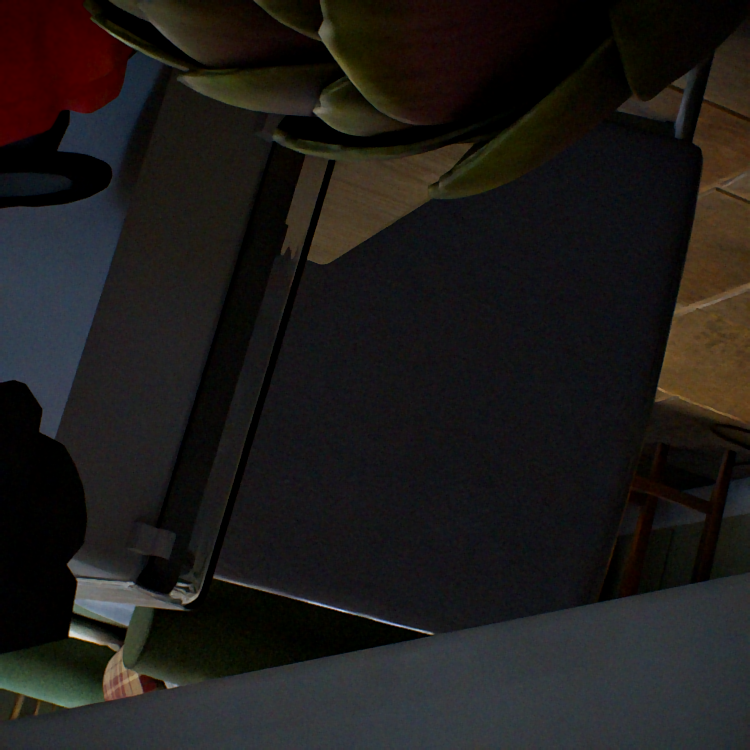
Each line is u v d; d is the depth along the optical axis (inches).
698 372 126.93
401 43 8.78
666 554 156.20
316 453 61.41
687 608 4.82
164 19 9.15
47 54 13.14
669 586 154.27
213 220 18.58
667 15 8.86
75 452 17.62
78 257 18.40
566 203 63.26
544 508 60.93
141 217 18.10
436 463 61.22
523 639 4.91
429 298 62.48
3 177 17.12
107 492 17.81
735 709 4.54
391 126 9.58
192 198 18.45
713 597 4.82
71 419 17.60
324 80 9.28
